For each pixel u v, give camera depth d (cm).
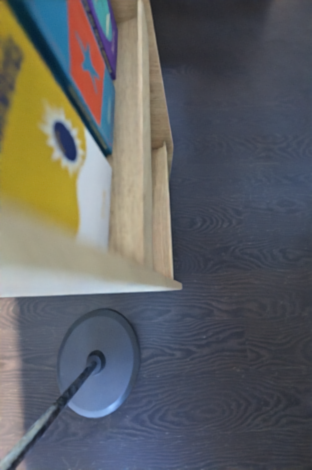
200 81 104.8
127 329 65.9
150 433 60.0
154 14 120.6
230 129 95.7
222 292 72.9
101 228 21.6
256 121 97.7
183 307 71.0
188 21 119.5
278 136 95.3
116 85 30.7
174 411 61.8
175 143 92.3
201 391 63.5
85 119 21.6
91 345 62.8
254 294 73.0
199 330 68.9
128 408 61.7
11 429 59.3
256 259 76.9
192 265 75.5
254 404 62.9
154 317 69.7
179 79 104.8
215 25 119.1
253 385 64.4
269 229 80.8
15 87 11.4
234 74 107.1
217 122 96.8
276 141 94.3
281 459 59.0
